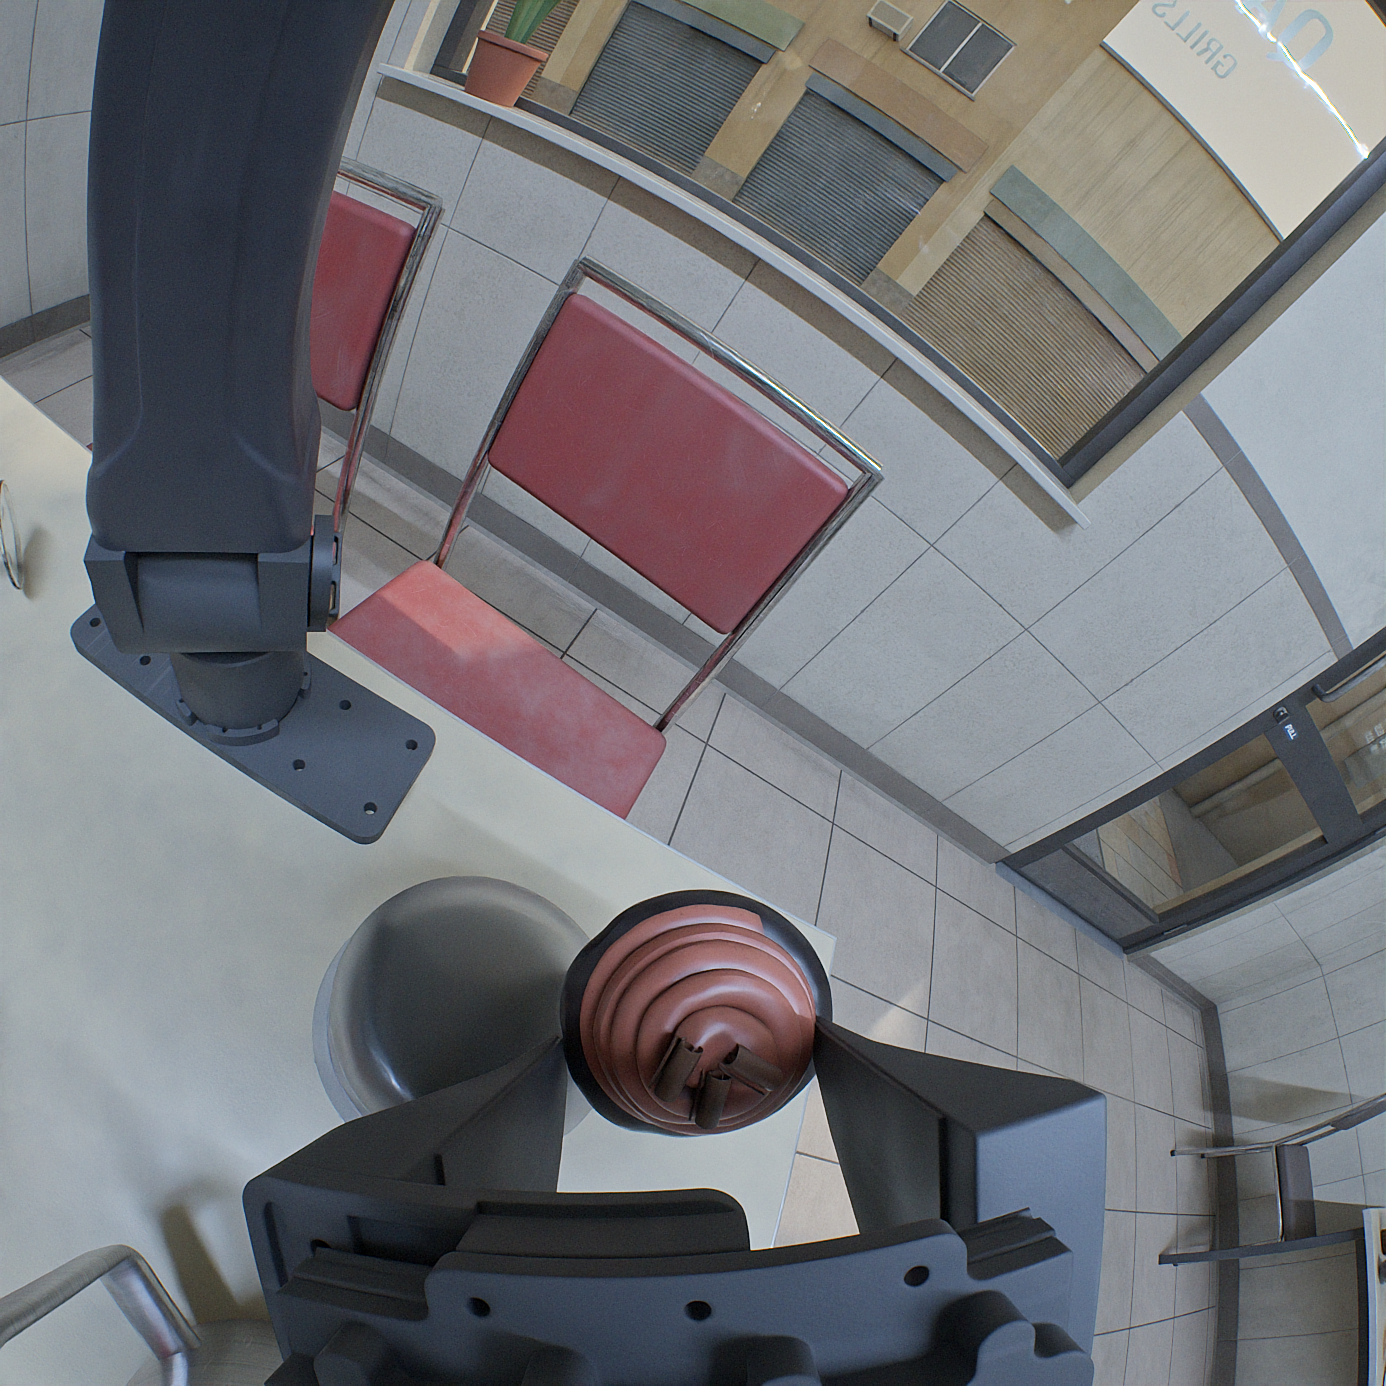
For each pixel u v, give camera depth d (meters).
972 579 1.176
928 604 1.247
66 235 0.754
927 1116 0.068
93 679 0.201
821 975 0.135
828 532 0.578
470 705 0.633
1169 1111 1.638
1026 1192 0.055
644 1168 0.228
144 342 0.075
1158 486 0.914
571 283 0.498
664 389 0.532
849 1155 0.098
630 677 1.427
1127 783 1.407
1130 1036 1.741
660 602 1.442
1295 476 0.784
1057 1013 1.588
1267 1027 1.793
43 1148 0.104
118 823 0.184
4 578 0.185
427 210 0.417
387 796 0.254
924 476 1.062
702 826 1.300
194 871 0.196
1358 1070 1.310
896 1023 1.266
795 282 0.882
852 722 1.537
